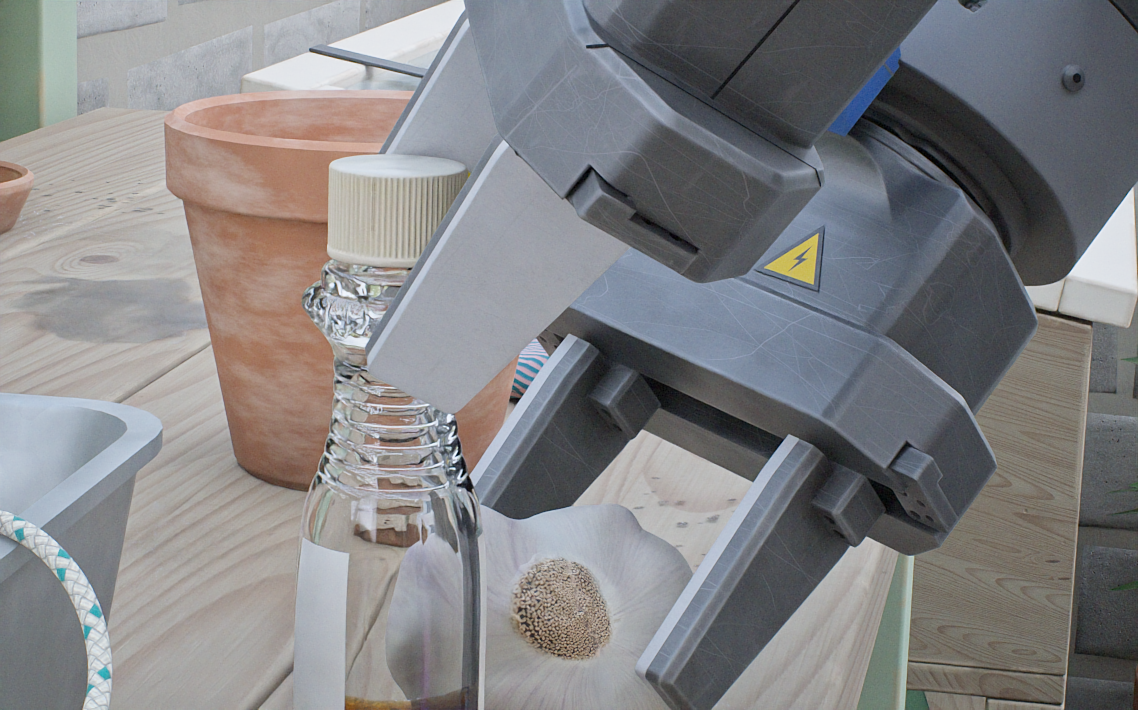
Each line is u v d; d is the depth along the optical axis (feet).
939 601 5.702
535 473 2.009
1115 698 9.257
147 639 2.155
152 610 2.227
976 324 1.932
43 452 1.760
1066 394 5.558
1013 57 1.931
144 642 2.148
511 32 1.525
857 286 1.898
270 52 7.175
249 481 2.619
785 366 1.872
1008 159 1.946
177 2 6.432
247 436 2.608
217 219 2.523
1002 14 1.939
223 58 6.793
